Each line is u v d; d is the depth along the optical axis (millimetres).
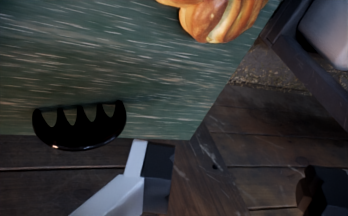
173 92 420
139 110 426
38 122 358
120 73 371
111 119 377
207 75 415
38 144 729
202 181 812
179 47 369
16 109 367
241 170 932
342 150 1238
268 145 1078
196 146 900
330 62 810
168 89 413
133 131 454
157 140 856
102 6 307
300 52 804
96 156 765
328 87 722
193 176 812
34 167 686
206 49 383
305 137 1214
